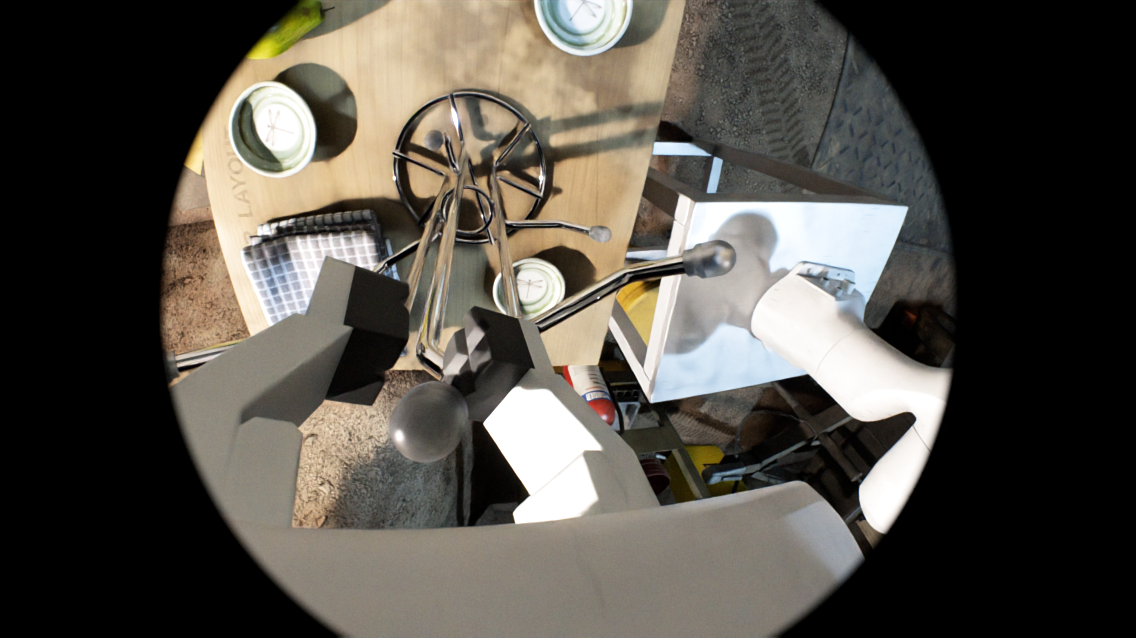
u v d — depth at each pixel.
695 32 1.013
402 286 0.060
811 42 1.072
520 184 0.403
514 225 0.244
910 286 1.939
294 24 0.236
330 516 0.728
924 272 1.905
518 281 0.462
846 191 0.624
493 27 0.313
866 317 1.989
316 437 0.836
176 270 0.919
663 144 0.992
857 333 0.443
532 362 0.066
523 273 0.457
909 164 1.429
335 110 0.323
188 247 0.955
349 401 0.056
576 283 0.491
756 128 1.223
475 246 0.433
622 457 0.058
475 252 0.437
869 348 0.419
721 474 1.566
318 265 0.345
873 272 0.597
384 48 0.304
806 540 0.057
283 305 0.350
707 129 1.195
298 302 0.355
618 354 1.708
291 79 0.297
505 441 0.068
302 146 0.325
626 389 1.448
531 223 0.246
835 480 1.801
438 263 0.130
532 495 0.060
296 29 0.243
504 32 0.318
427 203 0.393
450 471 1.338
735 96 1.146
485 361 0.061
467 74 0.332
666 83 0.371
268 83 0.275
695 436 2.267
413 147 0.359
